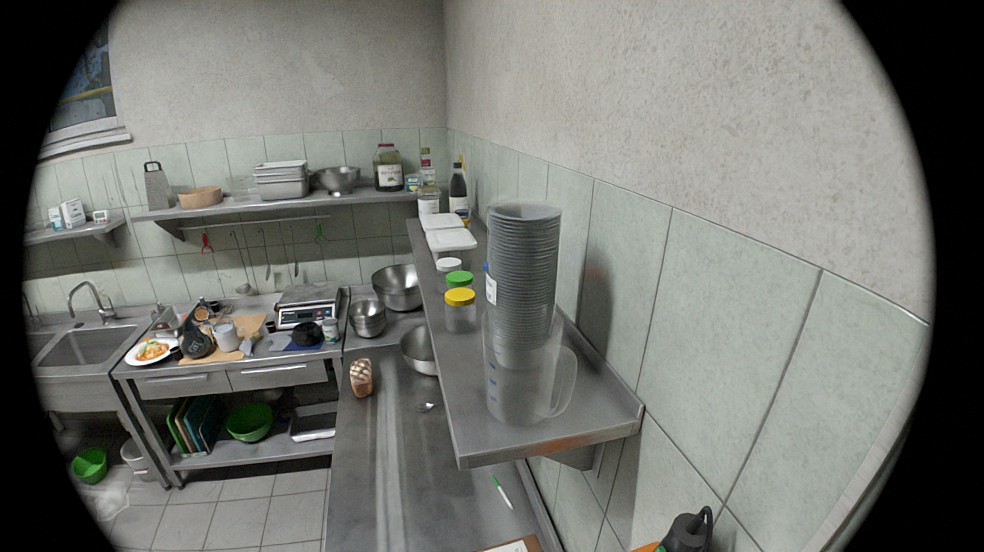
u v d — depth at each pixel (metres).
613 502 0.681
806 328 0.312
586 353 0.723
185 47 1.677
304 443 2.116
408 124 2.069
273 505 1.953
